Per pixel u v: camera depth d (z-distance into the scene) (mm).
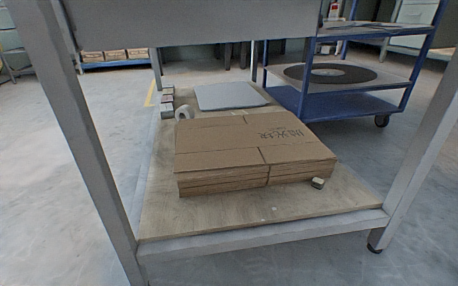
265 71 1729
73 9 380
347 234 804
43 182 1137
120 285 689
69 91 352
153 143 1033
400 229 812
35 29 306
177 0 395
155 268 730
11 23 3103
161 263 743
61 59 333
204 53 3657
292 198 701
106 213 488
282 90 1727
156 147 1001
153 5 393
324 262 722
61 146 1443
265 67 1689
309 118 1287
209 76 2753
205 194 734
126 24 402
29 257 784
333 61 1751
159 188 769
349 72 1450
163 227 630
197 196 728
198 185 710
